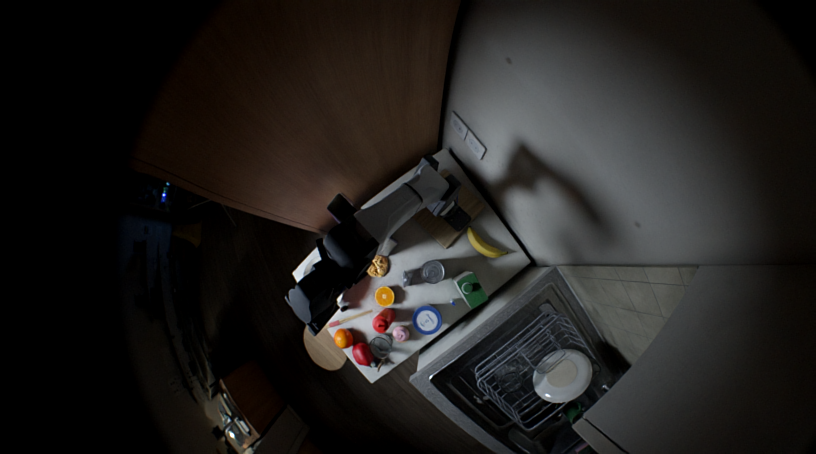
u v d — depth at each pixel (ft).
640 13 0.285
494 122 1.881
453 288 3.076
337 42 0.606
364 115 1.527
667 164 0.864
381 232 1.174
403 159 2.880
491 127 1.977
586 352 2.823
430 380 2.444
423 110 2.089
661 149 0.839
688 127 0.614
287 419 3.707
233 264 4.027
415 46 1.102
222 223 3.789
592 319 2.798
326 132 1.344
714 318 0.658
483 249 3.034
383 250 2.458
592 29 0.587
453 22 1.008
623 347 2.462
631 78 0.684
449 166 3.076
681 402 0.509
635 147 0.976
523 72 1.184
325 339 3.546
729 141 0.435
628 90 0.755
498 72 1.342
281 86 0.564
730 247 0.715
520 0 0.640
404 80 1.439
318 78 0.785
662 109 0.675
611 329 2.484
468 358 2.534
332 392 4.779
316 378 4.695
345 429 4.767
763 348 0.269
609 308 2.249
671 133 0.725
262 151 0.862
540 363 2.567
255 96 0.411
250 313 4.208
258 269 4.357
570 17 0.594
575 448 2.841
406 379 5.223
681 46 0.288
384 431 5.026
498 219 3.197
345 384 4.882
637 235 1.383
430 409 5.313
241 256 4.151
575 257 2.318
